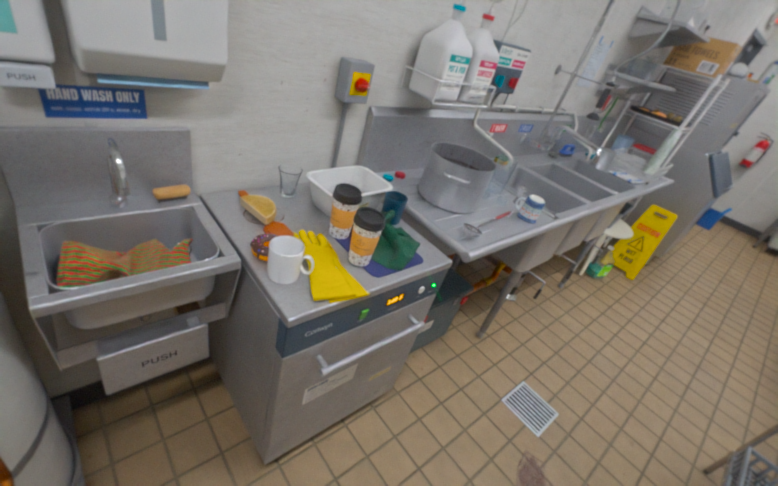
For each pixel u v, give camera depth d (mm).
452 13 1265
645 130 3301
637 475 1695
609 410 1969
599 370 2203
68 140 869
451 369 1934
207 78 903
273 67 1087
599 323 2598
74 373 1273
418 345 1955
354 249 1027
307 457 1409
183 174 1083
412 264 1128
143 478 1232
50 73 723
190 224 1064
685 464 1810
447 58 1262
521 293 2662
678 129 2641
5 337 745
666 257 3858
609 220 2430
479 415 1748
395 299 1115
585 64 2221
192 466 1293
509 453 1626
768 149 4870
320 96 1240
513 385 1948
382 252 1136
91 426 1318
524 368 2070
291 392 1055
